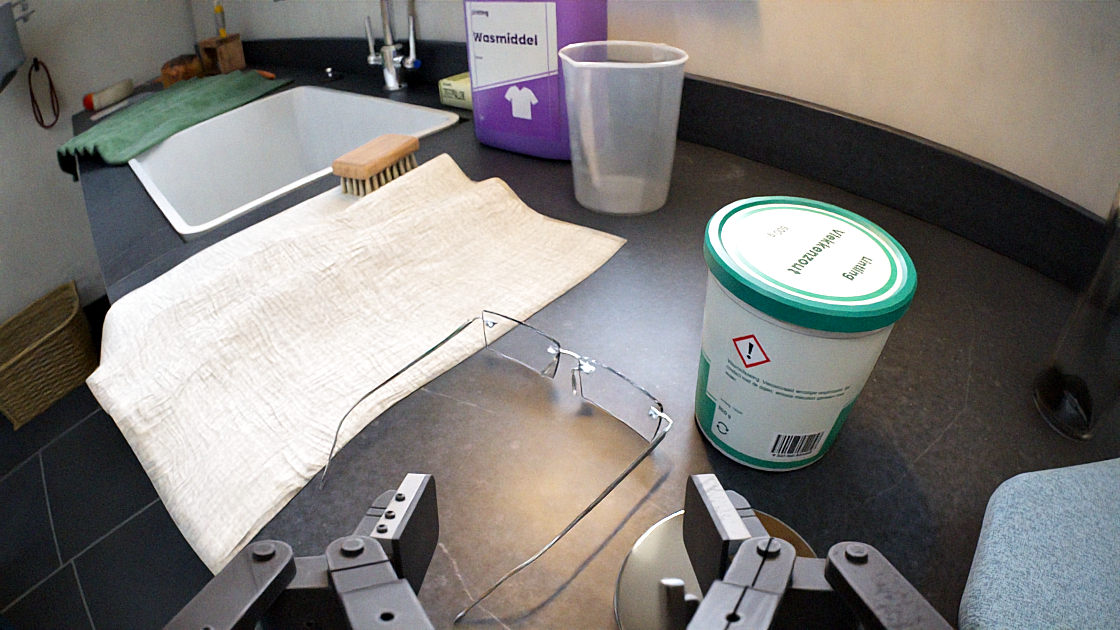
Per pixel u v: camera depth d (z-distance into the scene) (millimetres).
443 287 398
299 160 1086
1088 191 332
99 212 601
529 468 272
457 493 261
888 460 256
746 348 222
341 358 340
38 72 1317
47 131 1456
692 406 300
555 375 325
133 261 472
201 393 293
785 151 551
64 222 1659
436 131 692
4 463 1268
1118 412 246
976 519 216
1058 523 153
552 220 474
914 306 362
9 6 960
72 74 1450
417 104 812
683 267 412
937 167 436
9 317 1543
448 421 299
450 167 507
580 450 280
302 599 94
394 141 552
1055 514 157
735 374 235
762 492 251
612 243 441
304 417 299
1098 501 153
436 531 145
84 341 1617
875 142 473
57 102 1417
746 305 212
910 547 213
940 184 442
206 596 79
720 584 84
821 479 253
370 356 341
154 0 1592
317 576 99
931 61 404
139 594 1006
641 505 251
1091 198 332
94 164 819
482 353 343
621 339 349
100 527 1147
